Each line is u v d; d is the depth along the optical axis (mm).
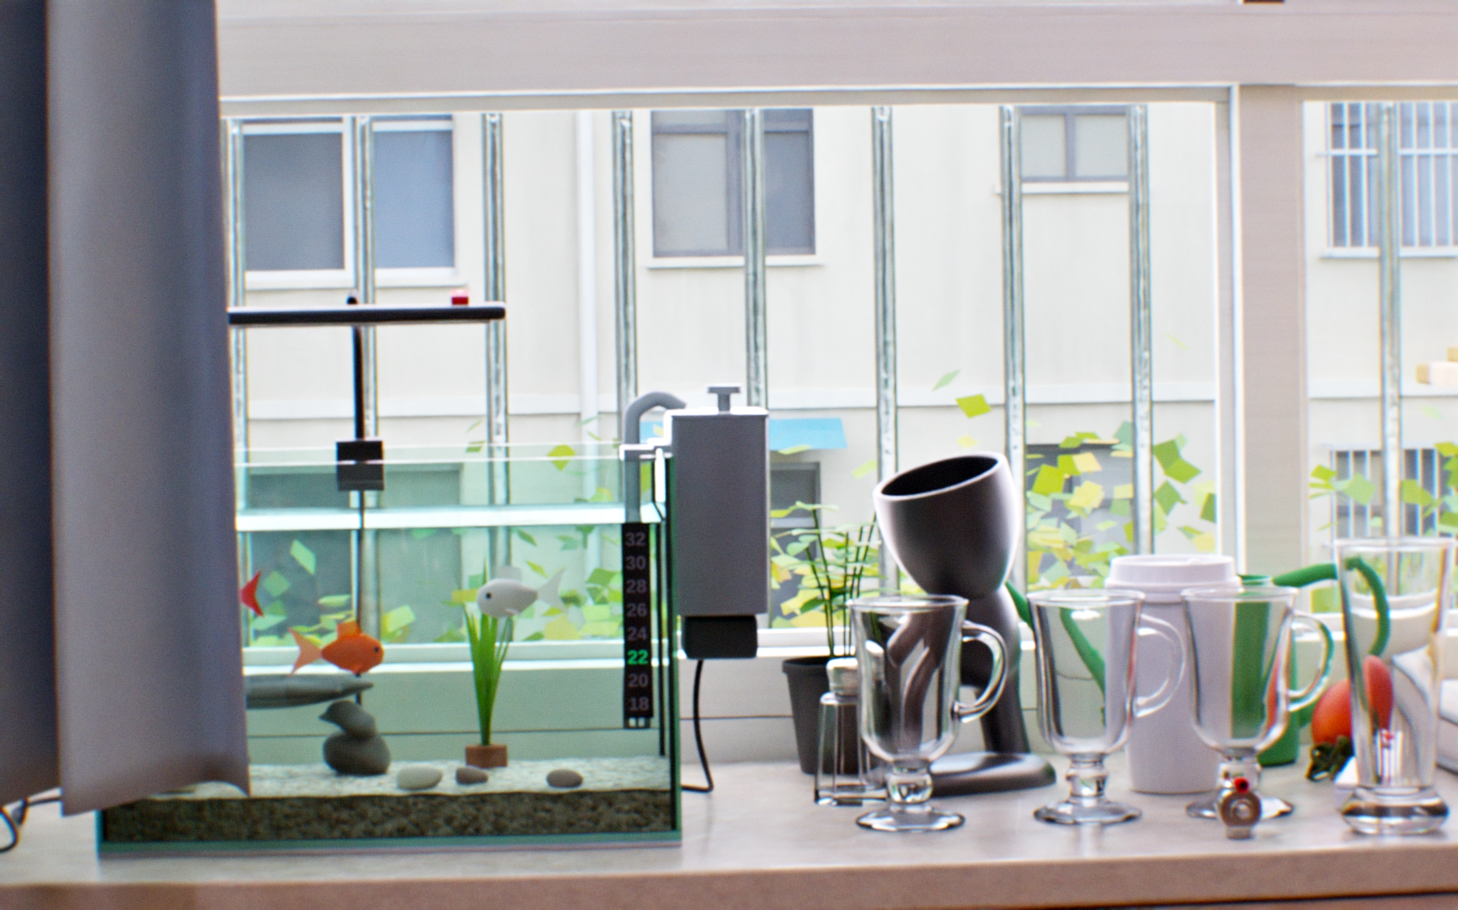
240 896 2144
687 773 2594
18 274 2058
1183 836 2249
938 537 2441
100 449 2019
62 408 1980
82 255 1998
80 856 2237
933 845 2238
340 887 2148
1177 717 2427
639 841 2251
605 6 2681
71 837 2317
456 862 2202
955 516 2436
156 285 2092
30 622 2071
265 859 2221
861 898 2169
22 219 2064
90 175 2007
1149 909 2196
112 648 2031
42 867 2193
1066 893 2177
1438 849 2191
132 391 2059
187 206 2125
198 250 2129
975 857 2187
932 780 2441
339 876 2153
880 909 2170
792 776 2568
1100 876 2178
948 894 2172
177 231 2117
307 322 2316
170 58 2110
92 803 2007
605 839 2249
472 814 2249
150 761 2077
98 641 2015
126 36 2053
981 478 2441
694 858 2205
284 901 2146
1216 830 2270
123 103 2049
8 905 2135
